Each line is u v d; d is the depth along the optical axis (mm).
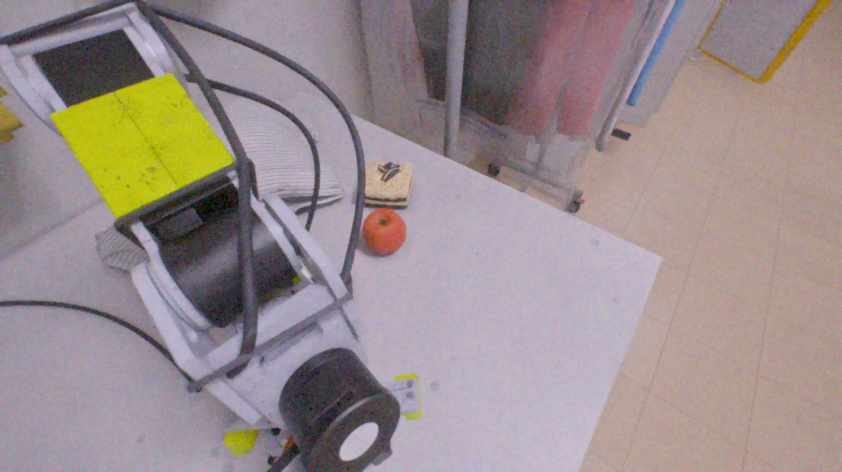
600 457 1088
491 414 371
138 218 180
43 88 188
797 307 1386
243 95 290
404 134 1257
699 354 1281
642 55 632
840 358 1255
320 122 723
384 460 313
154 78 209
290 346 203
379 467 343
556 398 379
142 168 187
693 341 1312
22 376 407
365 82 976
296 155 561
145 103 200
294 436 181
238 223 176
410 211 559
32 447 360
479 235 524
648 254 495
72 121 186
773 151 1998
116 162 185
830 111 2240
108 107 194
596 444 1111
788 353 1273
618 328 427
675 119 2217
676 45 1811
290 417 184
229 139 197
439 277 480
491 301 455
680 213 1717
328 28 798
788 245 1579
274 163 531
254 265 180
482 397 382
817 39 2910
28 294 478
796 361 1254
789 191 1794
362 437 183
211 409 380
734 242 1597
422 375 398
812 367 1239
